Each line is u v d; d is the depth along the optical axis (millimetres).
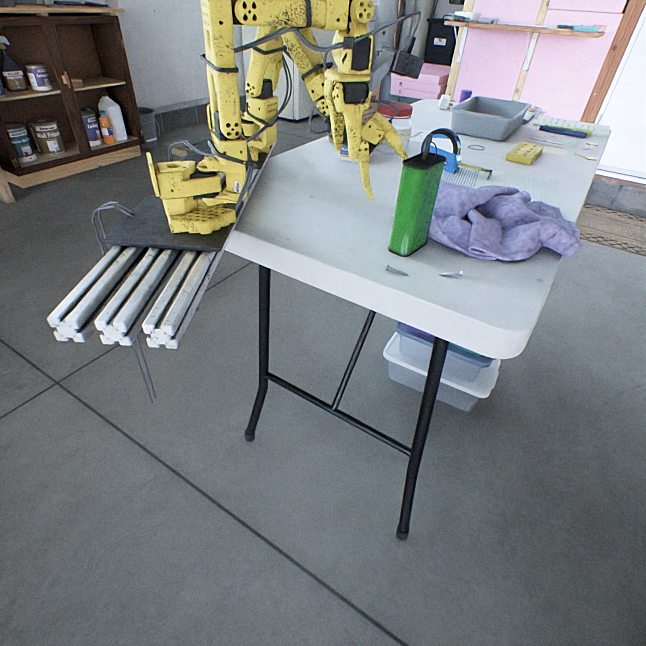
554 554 989
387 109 911
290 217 668
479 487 1116
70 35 2652
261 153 803
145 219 559
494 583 934
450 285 531
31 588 887
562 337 1633
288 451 1177
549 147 1058
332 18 467
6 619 843
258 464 1140
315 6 455
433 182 540
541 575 951
